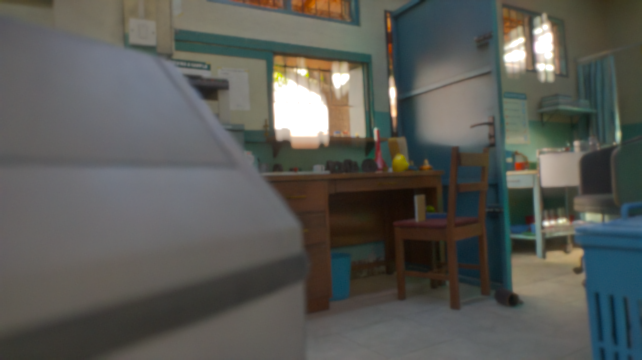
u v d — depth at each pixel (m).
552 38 4.950
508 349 1.773
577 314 2.163
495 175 2.712
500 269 2.700
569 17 4.889
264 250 0.381
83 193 0.278
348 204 3.236
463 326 2.090
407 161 3.184
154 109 0.411
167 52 1.672
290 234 0.417
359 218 3.280
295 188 2.388
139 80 0.432
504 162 2.632
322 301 2.483
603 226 0.916
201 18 2.788
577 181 3.369
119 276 0.261
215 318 0.327
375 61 3.473
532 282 2.886
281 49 3.012
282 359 0.395
